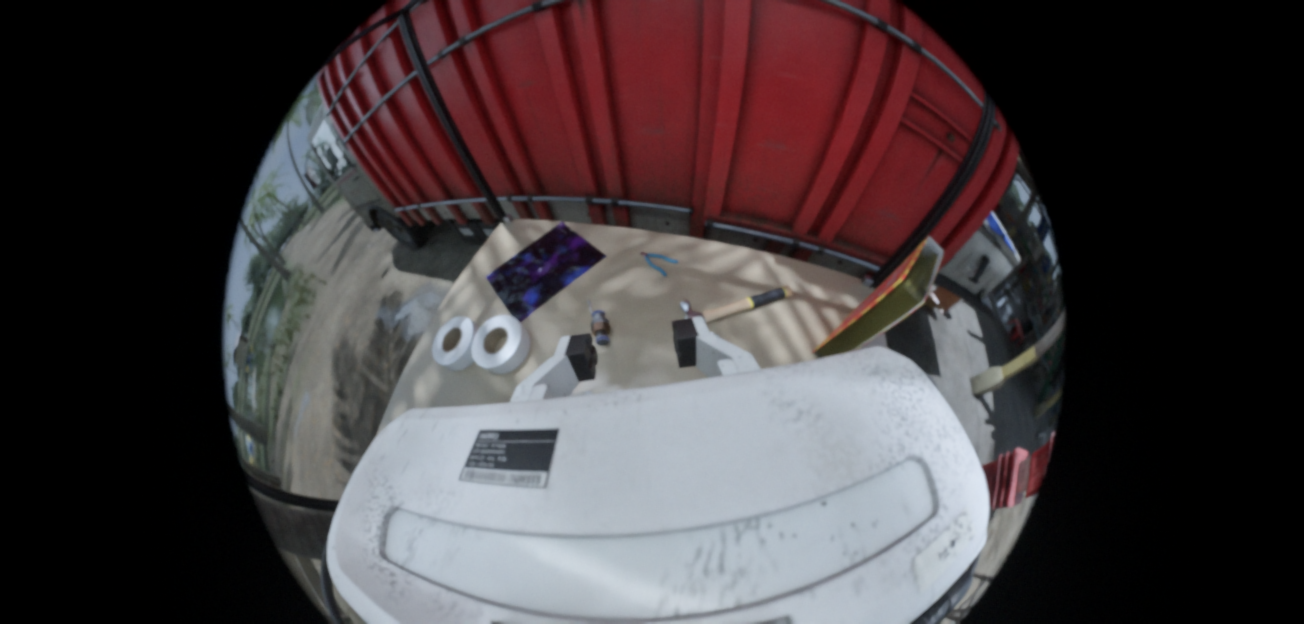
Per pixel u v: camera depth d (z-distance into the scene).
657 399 0.063
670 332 0.605
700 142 0.656
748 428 0.052
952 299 1.261
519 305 0.681
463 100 0.604
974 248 0.502
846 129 0.394
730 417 0.055
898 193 0.479
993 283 0.519
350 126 0.573
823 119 0.426
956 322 1.344
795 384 0.059
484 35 0.391
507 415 0.064
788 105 0.435
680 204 0.949
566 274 0.719
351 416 1.371
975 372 1.115
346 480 1.106
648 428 0.056
